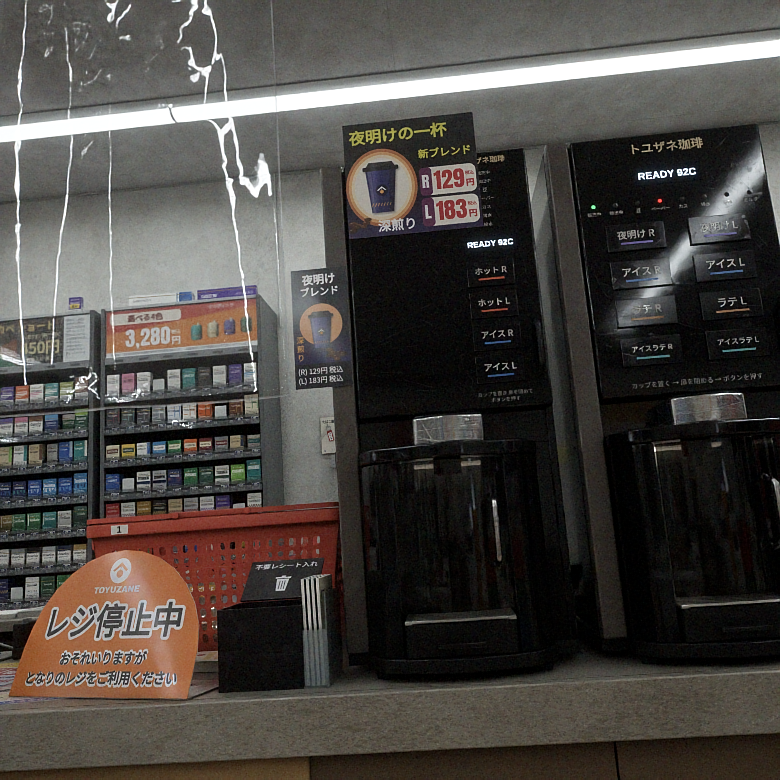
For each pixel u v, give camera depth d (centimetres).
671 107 310.9
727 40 266.9
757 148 109.0
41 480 294.7
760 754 87.4
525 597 94.7
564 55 269.6
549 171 111.1
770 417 103.4
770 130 327.5
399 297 109.3
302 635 96.4
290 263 334.6
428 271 109.7
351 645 100.7
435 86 277.6
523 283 108.1
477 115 306.6
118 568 105.8
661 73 286.2
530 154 334.8
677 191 108.8
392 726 88.7
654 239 107.3
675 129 329.0
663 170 109.5
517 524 96.4
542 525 99.8
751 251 105.8
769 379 102.6
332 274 110.7
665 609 93.1
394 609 95.7
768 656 94.6
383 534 97.8
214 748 89.9
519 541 96.0
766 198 107.5
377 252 110.9
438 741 88.0
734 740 87.9
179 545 125.4
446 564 109.2
